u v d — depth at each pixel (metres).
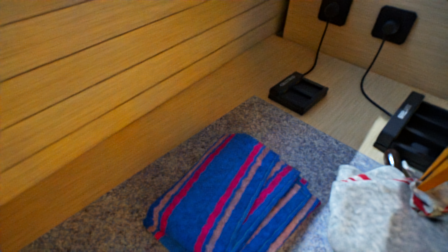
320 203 0.462
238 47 0.835
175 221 0.402
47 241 0.416
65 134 0.504
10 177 0.453
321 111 0.655
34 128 0.449
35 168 0.481
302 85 0.711
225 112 0.649
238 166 0.486
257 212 0.425
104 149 0.558
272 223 0.420
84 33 0.445
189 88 0.720
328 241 0.414
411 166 0.532
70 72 0.456
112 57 0.506
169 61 0.627
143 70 0.578
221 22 0.724
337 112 0.652
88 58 0.470
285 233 0.414
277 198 0.443
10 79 0.391
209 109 0.656
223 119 0.628
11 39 0.371
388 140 0.540
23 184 0.477
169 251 0.407
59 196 0.476
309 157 0.546
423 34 0.682
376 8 0.728
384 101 0.686
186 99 0.685
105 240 0.418
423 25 0.674
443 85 0.701
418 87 0.743
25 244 0.414
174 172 0.515
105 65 0.501
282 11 0.971
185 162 0.533
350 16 0.783
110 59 0.504
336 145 0.571
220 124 0.616
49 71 0.428
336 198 0.439
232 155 0.505
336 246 0.397
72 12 0.417
